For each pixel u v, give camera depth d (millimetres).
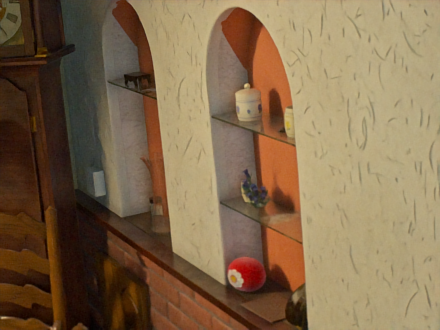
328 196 2239
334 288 2263
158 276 3232
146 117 3530
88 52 3617
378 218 2061
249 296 2717
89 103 3689
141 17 3112
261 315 2571
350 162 2136
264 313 2580
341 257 2219
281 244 2737
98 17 3468
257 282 2714
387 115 1986
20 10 3381
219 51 2737
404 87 1920
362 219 2120
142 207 3569
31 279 3554
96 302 3876
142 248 3213
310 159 2292
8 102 3478
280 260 2754
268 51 2659
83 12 3603
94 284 3866
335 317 2274
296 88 2308
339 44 2114
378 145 2029
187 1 2788
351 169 2136
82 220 3900
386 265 2054
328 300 2295
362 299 2157
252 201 2683
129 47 3504
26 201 3512
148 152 3559
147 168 3563
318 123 2236
